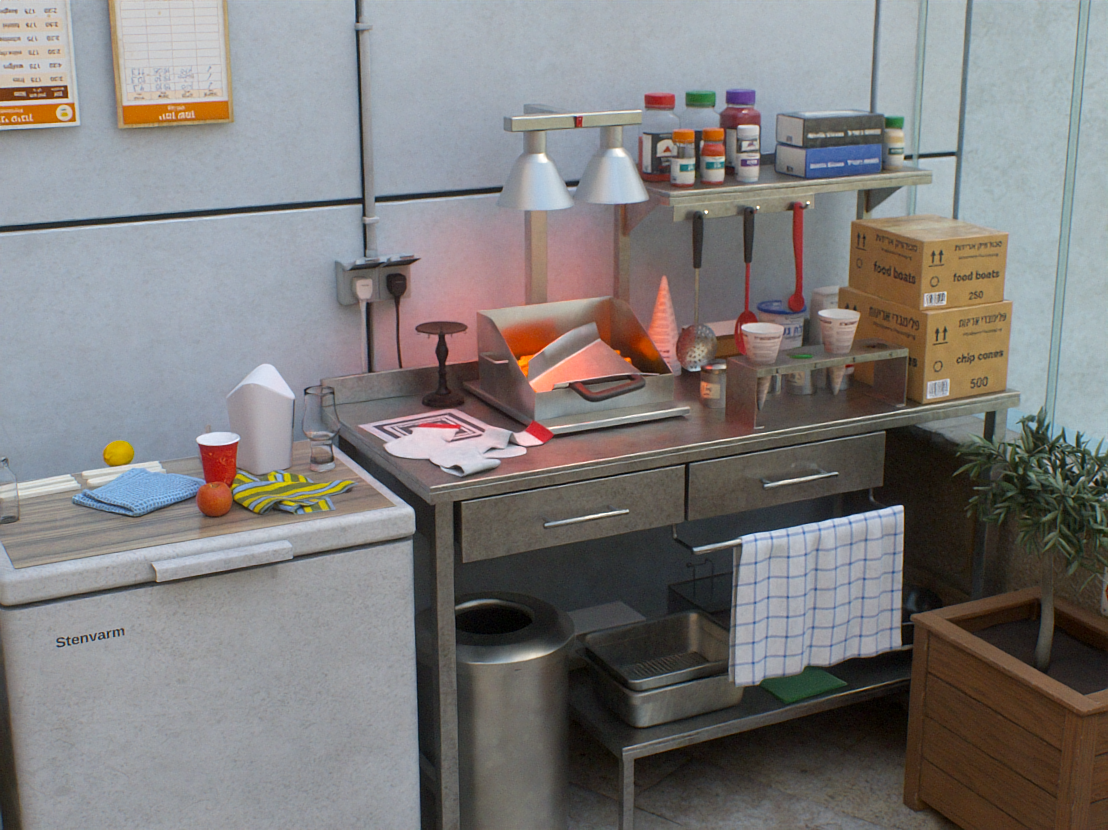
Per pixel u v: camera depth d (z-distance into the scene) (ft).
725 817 11.777
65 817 9.402
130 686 9.379
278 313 11.410
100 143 10.575
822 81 12.962
